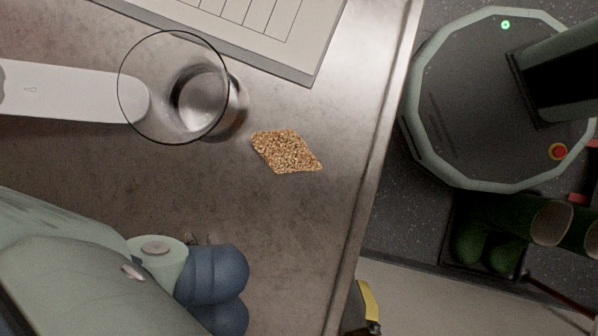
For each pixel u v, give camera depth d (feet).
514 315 2.868
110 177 0.861
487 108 2.916
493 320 2.628
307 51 0.817
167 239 0.210
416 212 3.773
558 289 3.749
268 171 0.846
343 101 0.833
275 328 0.860
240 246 0.855
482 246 3.592
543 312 3.160
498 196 3.156
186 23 0.825
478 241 3.550
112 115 0.772
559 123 2.900
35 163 0.866
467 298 2.996
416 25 0.796
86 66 0.853
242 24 0.820
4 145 0.867
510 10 2.889
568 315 3.273
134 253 0.185
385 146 0.808
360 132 0.835
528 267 3.752
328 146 0.839
